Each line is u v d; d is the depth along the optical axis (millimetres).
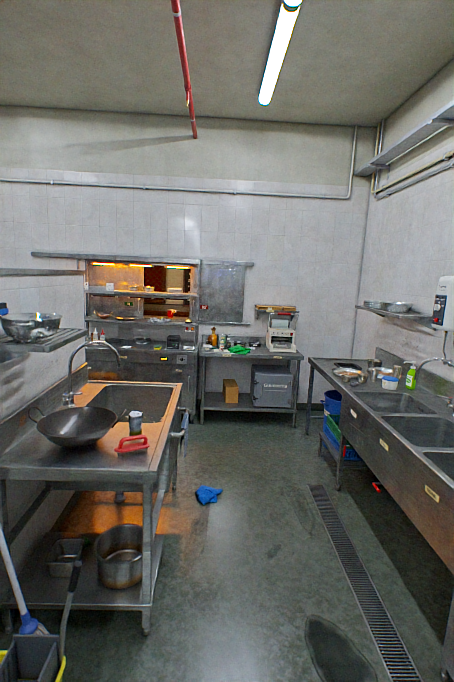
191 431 3929
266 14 2415
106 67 3143
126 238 4271
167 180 4169
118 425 2001
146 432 1930
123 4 2384
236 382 4620
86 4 2399
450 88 2818
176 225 4259
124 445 1701
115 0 2352
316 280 4415
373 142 4152
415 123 3306
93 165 4120
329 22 2464
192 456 3398
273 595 1962
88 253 4291
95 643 1669
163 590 1961
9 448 1687
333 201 4256
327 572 2131
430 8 2296
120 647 1656
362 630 1789
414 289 3212
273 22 2489
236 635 1736
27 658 1291
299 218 4281
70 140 4068
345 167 4193
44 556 1928
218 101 3672
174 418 2212
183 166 4146
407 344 3291
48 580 1783
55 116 4020
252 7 2358
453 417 2350
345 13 2373
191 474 3096
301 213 4271
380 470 2170
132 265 4122
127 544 1985
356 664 1629
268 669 1592
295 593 1980
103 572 1744
